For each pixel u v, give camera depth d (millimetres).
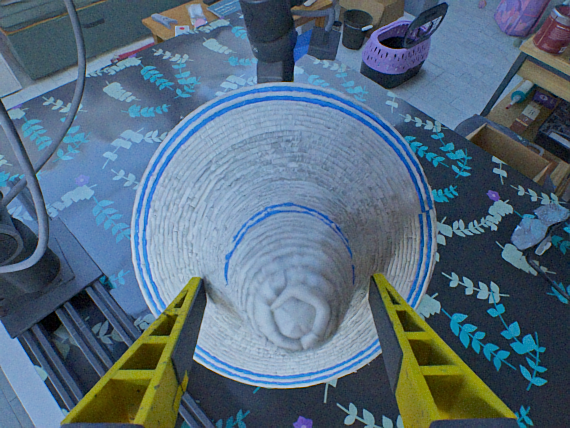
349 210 138
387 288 142
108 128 662
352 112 196
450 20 2789
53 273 462
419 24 1924
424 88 2277
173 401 114
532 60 1251
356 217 142
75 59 2095
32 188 256
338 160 163
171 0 2292
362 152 177
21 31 1812
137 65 770
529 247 586
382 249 162
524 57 1264
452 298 526
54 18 1891
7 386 1200
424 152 688
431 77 2348
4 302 441
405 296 193
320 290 63
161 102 711
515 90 1618
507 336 500
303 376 198
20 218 546
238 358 186
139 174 609
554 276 559
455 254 568
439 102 2210
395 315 127
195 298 140
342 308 69
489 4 2998
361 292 154
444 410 112
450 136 718
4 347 447
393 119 733
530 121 1410
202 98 726
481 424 88
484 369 473
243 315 72
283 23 406
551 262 573
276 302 62
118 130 661
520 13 2575
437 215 608
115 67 761
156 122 679
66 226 545
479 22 2810
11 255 377
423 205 197
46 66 2002
